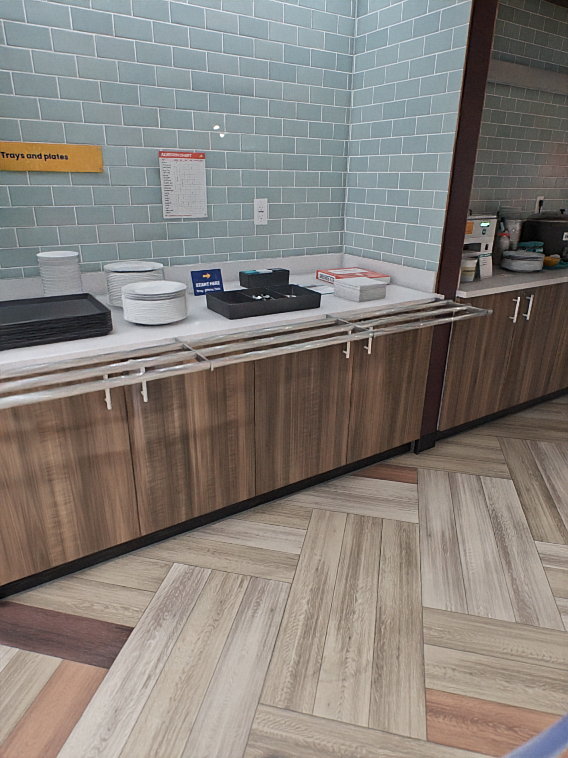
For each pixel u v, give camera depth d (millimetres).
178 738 1308
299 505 2246
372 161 2558
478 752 1287
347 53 2506
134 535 1871
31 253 2041
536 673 1496
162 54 2064
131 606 1706
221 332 1757
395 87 2345
